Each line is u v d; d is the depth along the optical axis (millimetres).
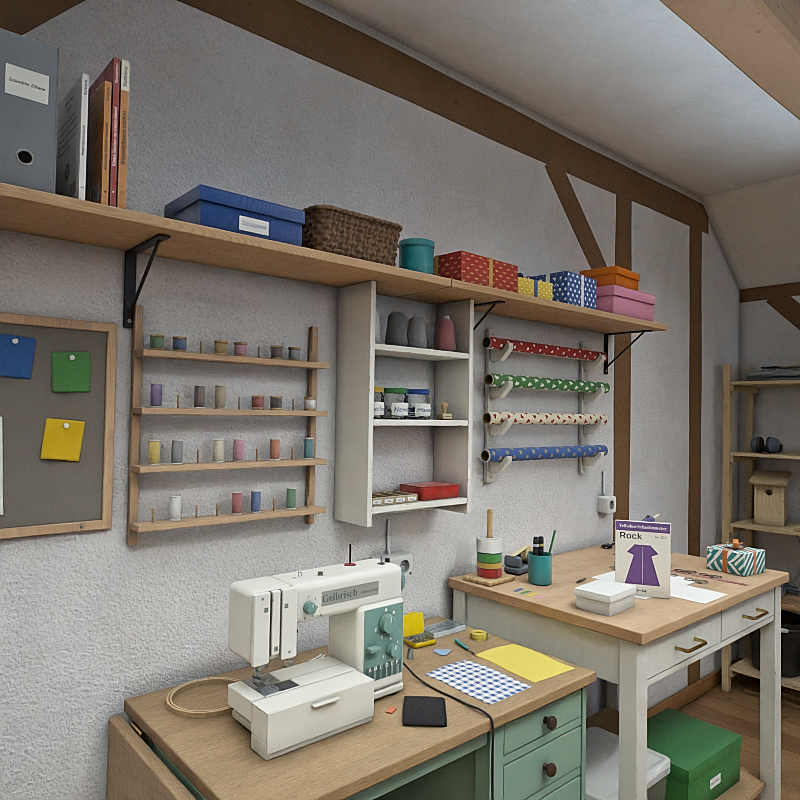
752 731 2851
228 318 1579
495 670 1583
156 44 1469
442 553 2053
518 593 1876
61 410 1322
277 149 1673
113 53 1407
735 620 1956
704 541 3276
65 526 1321
